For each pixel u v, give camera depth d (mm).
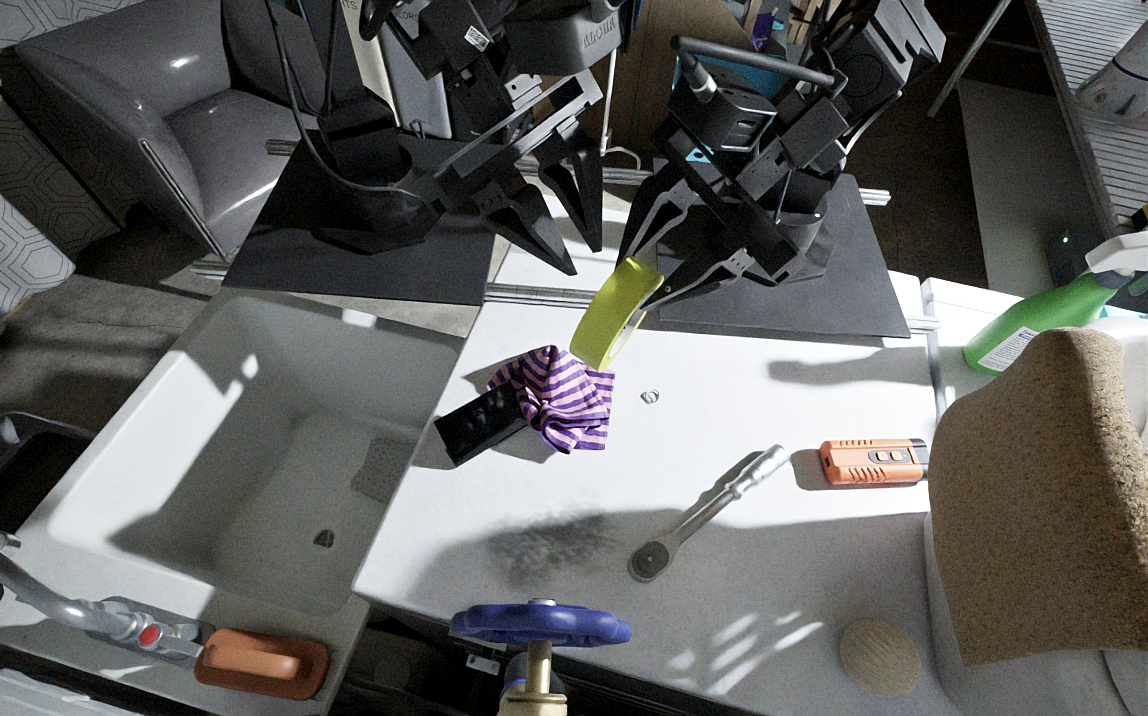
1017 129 2527
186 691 631
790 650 574
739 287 818
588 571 605
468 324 2002
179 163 1509
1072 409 391
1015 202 2227
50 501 739
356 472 1133
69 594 678
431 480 652
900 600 608
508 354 758
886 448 680
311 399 1190
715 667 561
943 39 381
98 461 778
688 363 768
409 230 829
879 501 672
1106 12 2115
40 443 1569
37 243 1809
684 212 427
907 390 766
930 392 766
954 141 2845
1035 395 422
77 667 638
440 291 778
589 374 737
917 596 612
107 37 1647
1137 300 1799
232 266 780
